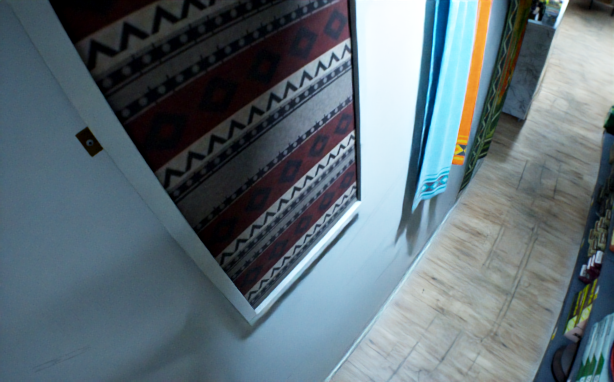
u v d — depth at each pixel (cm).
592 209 173.2
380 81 53.6
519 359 143.0
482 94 130.7
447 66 64.0
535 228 191.7
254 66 30.9
